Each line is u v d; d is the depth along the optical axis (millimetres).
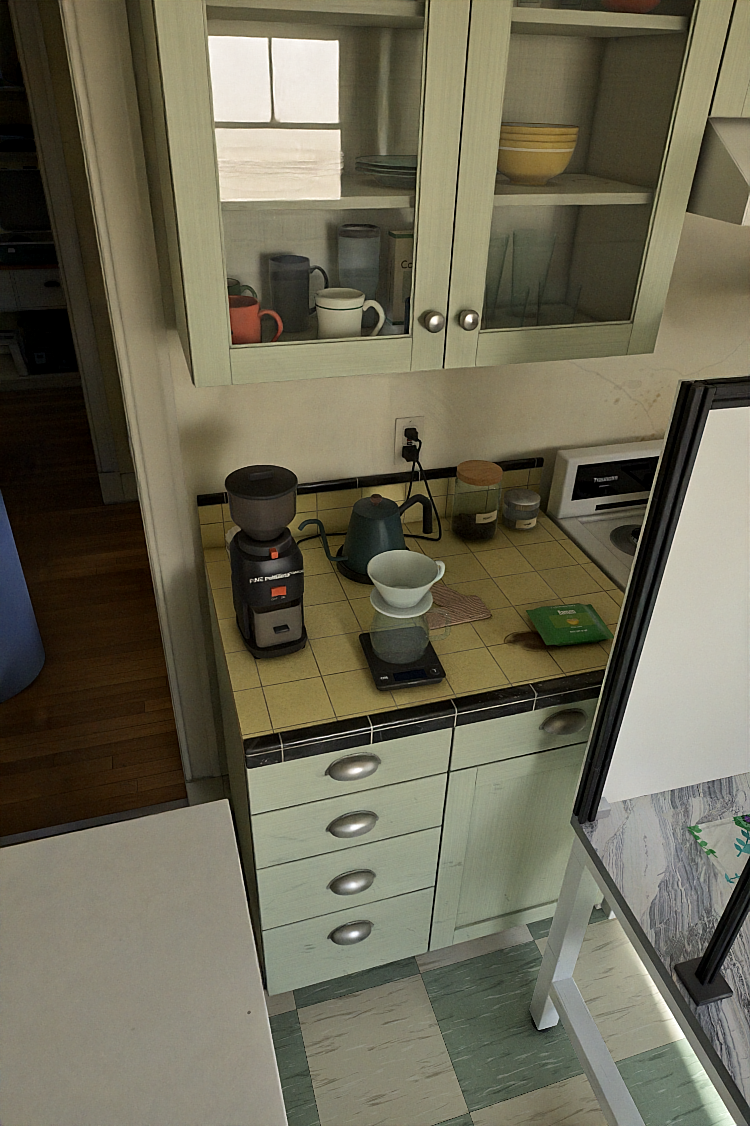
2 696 2562
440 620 1505
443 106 1081
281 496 1250
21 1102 772
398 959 1746
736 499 1074
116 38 1188
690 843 1330
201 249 1088
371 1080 1630
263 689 1330
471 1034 1714
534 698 1342
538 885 1767
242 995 867
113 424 3582
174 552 1703
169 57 959
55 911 948
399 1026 1725
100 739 2441
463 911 1732
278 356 1203
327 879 1505
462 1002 1773
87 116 1235
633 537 1804
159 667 2742
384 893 1588
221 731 2049
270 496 1240
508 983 1813
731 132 1213
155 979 880
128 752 2397
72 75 1211
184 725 1987
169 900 964
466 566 1683
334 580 1623
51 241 4621
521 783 1536
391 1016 1743
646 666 1218
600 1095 1436
